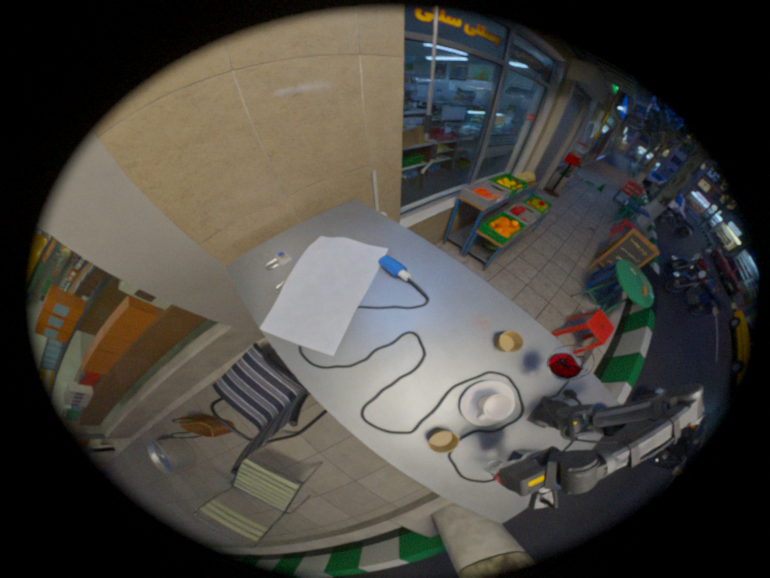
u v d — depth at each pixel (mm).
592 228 2357
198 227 526
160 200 346
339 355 533
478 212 2069
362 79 356
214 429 970
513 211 1614
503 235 1480
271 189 616
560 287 1831
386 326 572
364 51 227
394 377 505
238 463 495
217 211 536
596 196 2992
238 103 254
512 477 175
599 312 1237
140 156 189
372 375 508
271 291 628
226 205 544
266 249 717
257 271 668
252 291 629
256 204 628
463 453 393
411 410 461
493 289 626
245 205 599
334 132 542
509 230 1541
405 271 621
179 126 204
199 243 576
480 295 616
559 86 588
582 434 264
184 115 183
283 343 546
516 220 1558
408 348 542
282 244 726
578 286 1835
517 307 595
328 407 463
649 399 184
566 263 1986
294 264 678
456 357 528
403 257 685
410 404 469
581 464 127
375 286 632
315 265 656
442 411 458
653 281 1719
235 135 350
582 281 1867
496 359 520
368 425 442
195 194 426
